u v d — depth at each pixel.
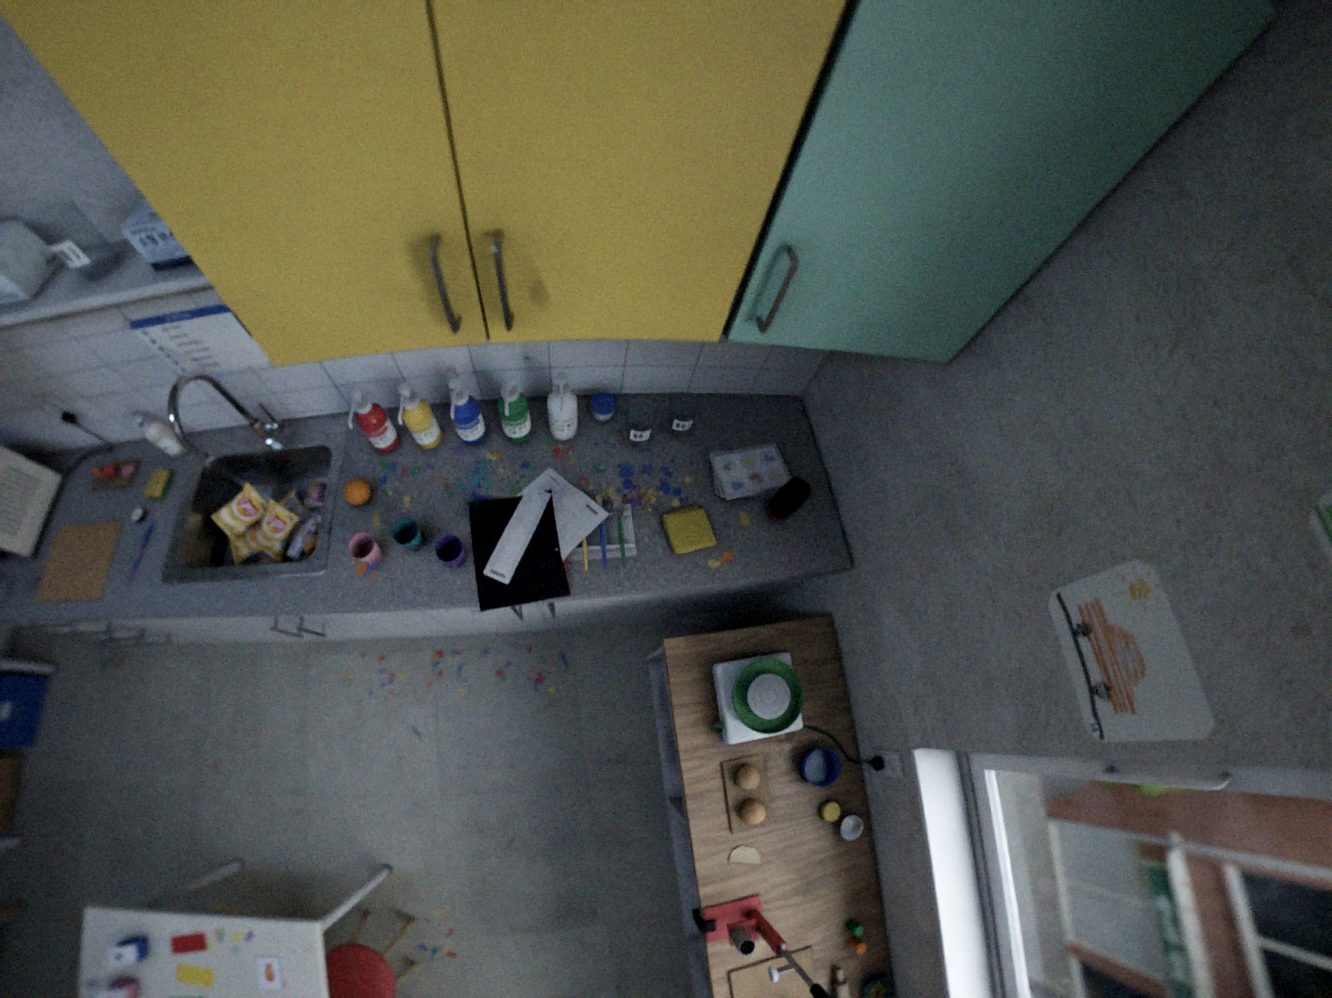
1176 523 0.392
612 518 1.095
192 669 1.438
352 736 1.496
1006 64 0.271
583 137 0.344
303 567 0.919
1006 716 0.662
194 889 0.951
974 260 0.510
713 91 0.313
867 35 0.263
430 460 1.085
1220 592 0.341
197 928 0.717
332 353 0.534
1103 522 0.494
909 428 0.912
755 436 1.267
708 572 1.082
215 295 0.658
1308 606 0.258
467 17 0.231
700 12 0.249
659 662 1.753
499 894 1.358
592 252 0.477
